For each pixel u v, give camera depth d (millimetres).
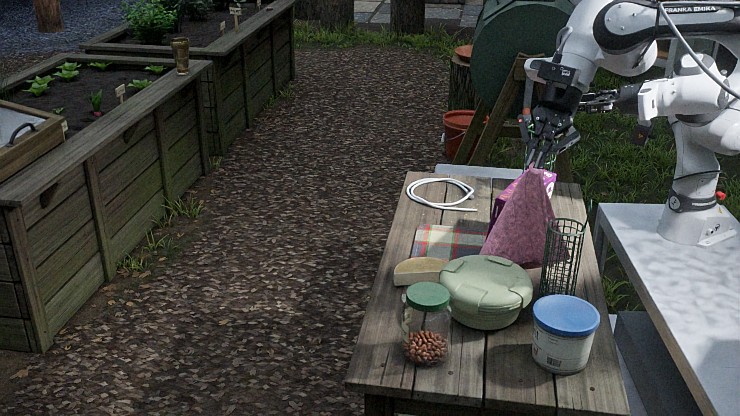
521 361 1290
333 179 3783
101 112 3075
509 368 1273
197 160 3742
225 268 2985
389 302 1457
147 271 2956
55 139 2562
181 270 2969
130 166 3022
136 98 3056
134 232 3106
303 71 5594
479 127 3678
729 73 4658
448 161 4008
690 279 1870
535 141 1403
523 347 1327
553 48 2863
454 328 1379
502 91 2907
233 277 2916
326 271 2963
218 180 3767
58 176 2360
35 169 2387
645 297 1847
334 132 4405
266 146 4195
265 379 2362
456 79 4148
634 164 3904
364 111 4757
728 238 2059
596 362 1289
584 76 1376
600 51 1382
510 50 2896
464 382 1240
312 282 2888
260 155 4072
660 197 3603
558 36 1425
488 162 3994
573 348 1226
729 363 1566
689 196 1987
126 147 2974
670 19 1227
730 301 1780
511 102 2920
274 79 4930
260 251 3103
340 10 6670
